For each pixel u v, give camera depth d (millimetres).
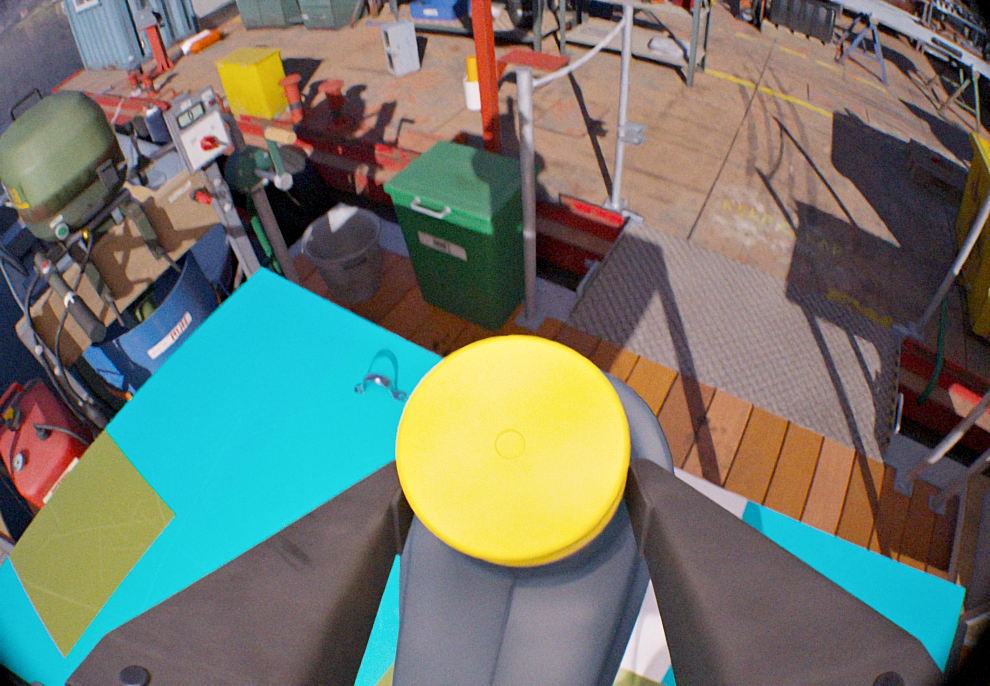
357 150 2872
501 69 2162
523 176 1475
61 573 541
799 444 1526
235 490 642
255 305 860
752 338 1816
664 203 2349
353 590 73
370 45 4023
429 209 1605
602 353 1841
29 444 979
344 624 67
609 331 1892
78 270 953
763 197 2356
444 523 95
